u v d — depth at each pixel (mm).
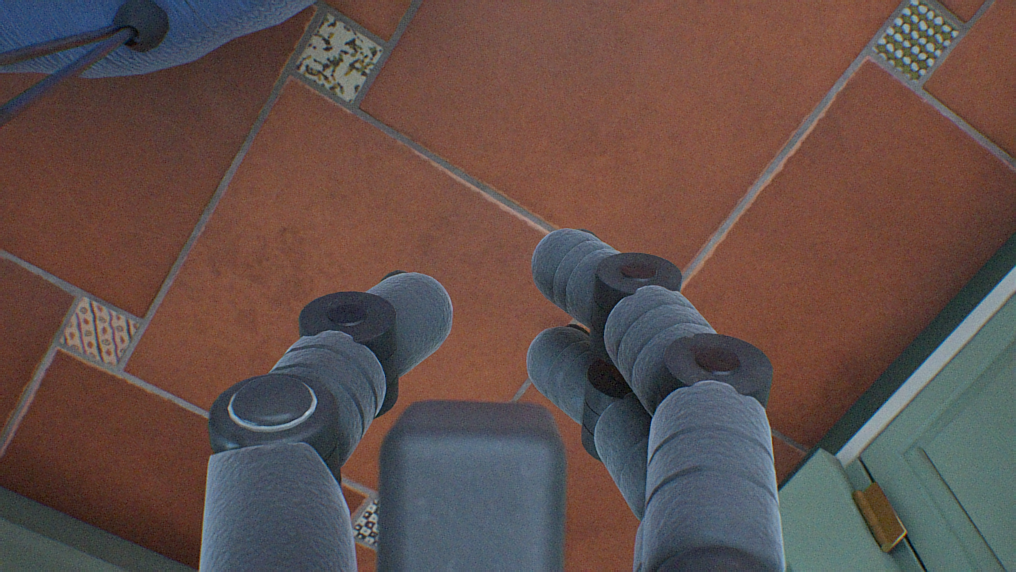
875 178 857
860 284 904
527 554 95
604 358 254
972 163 856
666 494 184
